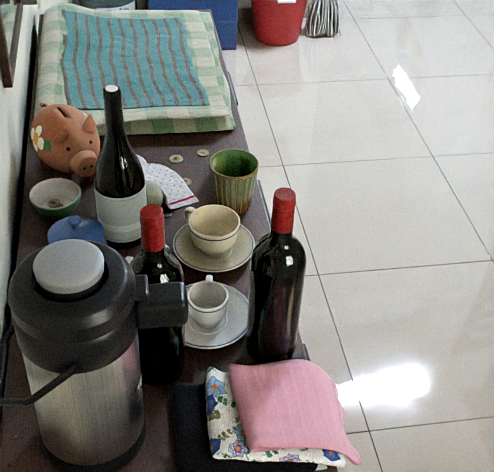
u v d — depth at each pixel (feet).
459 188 9.579
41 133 4.536
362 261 8.498
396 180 9.646
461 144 10.314
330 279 8.264
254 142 10.136
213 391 3.523
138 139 5.167
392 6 13.450
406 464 6.602
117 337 2.801
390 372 7.346
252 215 4.623
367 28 12.768
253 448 3.267
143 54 5.976
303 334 7.659
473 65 11.975
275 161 9.838
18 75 5.203
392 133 10.441
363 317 7.868
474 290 8.235
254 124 10.458
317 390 3.578
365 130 10.467
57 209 4.388
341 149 10.103
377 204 9.267
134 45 6.078
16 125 4.932
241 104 10.824
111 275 2.804
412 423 6.920
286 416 3.422
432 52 12.236
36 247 4.329
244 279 4.210
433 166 9.907
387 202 9.305
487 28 12.966
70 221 4.014
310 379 3.614
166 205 4.609
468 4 13.648
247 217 4.607
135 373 3.074
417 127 10.579
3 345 3.147
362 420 6.920
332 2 12.174
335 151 10.062
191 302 3.786
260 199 4.742
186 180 4.841
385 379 7.281
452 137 10.432
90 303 2.698
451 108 10.991
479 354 7.565
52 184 4.604
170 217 4.576
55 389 2.891
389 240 8.782
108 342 2.776
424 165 9.914
